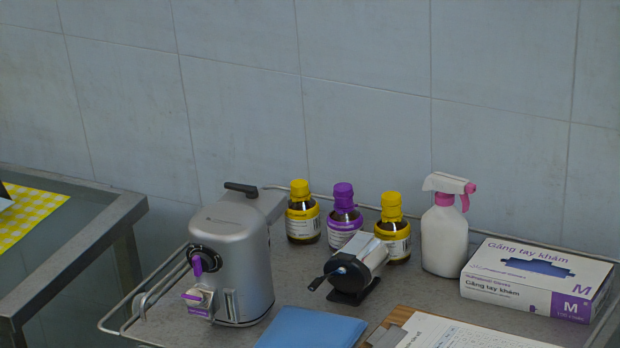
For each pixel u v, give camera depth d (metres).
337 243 2.633
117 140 2.946
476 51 2.437
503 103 2.489
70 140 3.004
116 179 3.030
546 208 2.612
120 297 3.306
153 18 2.679
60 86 2.905
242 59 2.660
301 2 2.515
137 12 2.684
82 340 3.483
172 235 3.082
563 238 2.645
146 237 3.121
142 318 2.516
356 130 2.667
